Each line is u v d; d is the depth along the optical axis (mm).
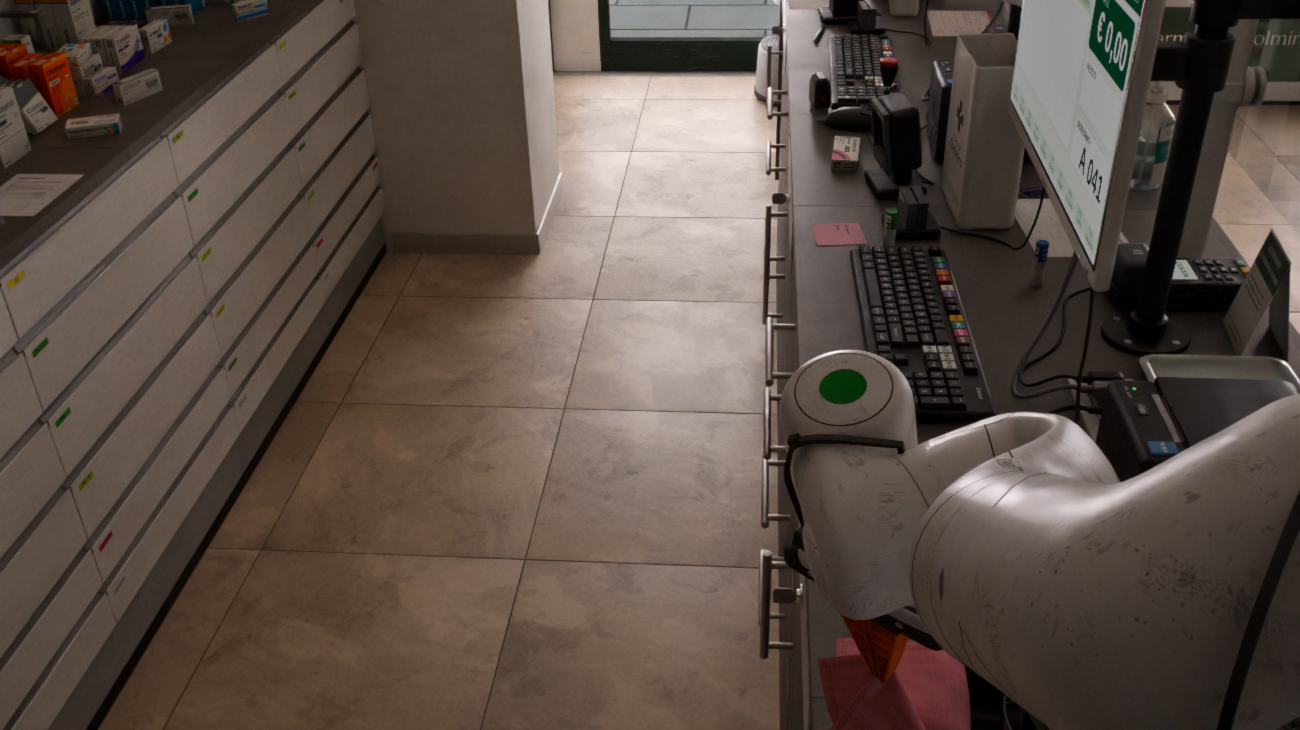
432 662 2416
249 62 2882
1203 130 1440
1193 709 343
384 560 2683
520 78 3656
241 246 2833
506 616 2522
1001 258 1808
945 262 1747
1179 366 1521
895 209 1803
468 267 3893
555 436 3074
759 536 2720
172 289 2503
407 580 2625
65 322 2117
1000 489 452
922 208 1838
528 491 2882
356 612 2544
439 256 3966
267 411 3060
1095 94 1282
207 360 2671
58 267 2092
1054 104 1459
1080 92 1342
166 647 2470
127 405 2362
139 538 2413
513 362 3386
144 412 2399
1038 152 1537
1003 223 1883
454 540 2735
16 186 2143
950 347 1544
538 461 2984
